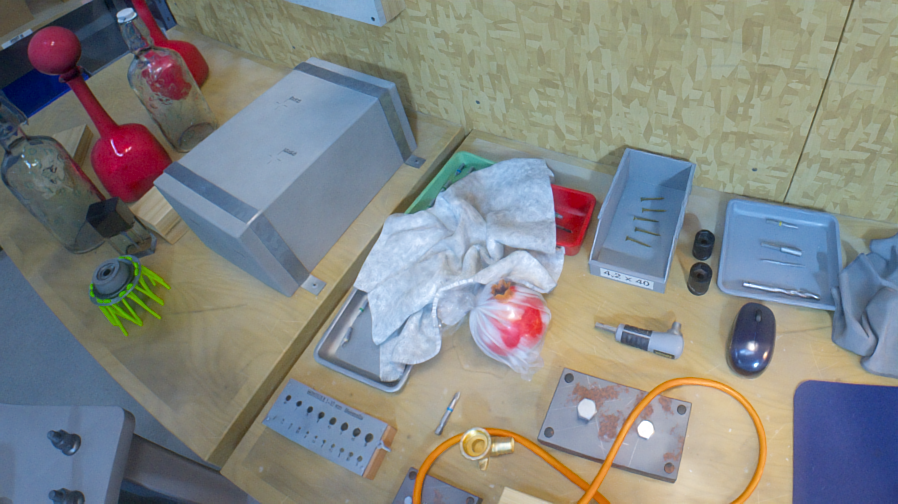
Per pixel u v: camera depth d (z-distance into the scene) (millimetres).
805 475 387
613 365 483
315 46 791
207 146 493
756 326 508
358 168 595
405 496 320
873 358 488
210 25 870
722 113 642
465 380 444
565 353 488
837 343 515
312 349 433
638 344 494
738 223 671
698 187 728
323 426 352
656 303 556
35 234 417
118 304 394
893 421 434
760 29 562
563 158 753
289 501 295
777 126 633
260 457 320
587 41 629
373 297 485
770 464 399
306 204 504
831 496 368
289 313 461
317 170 520
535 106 720
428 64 731
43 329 777
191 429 316
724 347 512
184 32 895
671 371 483
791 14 543
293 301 476
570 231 629
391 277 513
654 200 695
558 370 470
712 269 605
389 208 624
